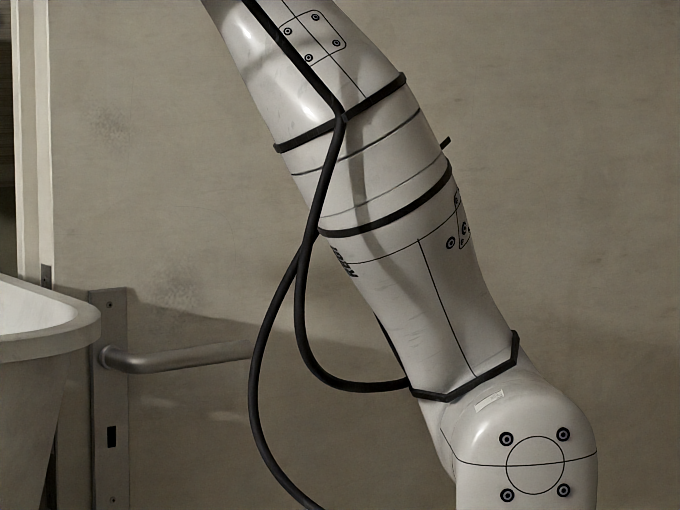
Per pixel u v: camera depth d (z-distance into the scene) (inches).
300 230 66.07
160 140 61.63
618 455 79.20
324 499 68.62
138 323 62.09
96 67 59.62
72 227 59.88
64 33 58.68
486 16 70.51
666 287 79.69
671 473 81.71
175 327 63.10
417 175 39.55
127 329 61.84
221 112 63.09
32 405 49.34
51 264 59.65
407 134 39.50
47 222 59.60
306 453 67.73
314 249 66.61
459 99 70.21
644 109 77.14
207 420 64.56
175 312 63.02
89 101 59.63
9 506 49.91
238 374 65.16
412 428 71.04
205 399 64.37
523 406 40.38
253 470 66.22
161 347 62.84
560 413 40.56
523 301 74.04
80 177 59.81
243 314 64.93
